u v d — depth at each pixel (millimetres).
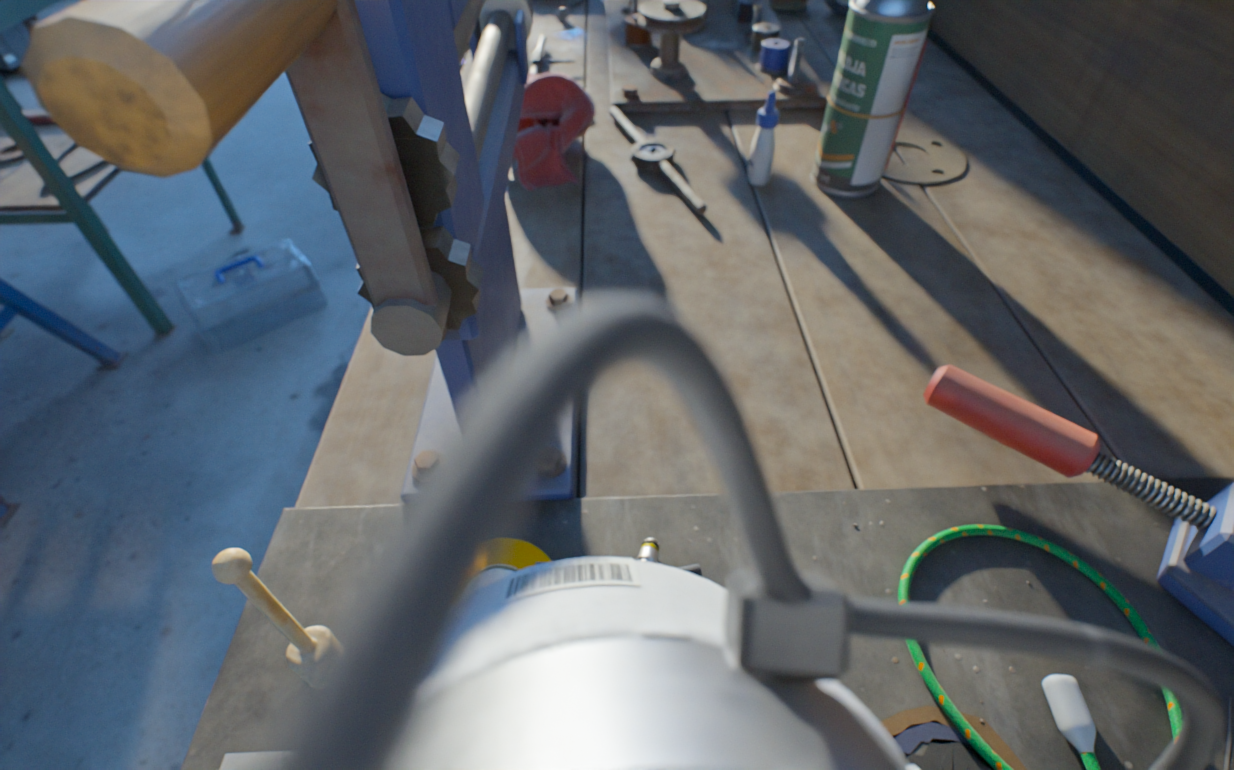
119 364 1678
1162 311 481
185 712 1085
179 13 98
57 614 1207
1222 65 484
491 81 372
